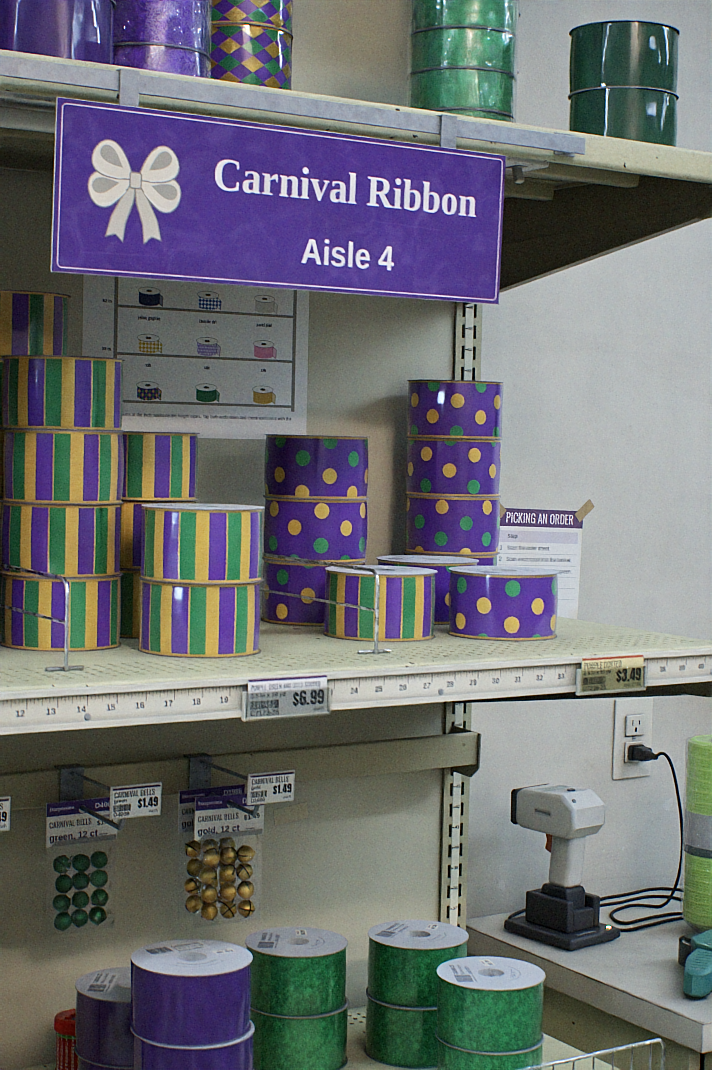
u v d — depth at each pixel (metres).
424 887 2.144
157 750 1.937
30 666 1.468
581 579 2.426
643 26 1.730
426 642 1.708
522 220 2.020
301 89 1.987
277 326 1.987
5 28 1.388
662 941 2.249
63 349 1.713
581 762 2.446
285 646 1.649
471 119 1.550
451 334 2.118
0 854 1.844
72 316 1.853
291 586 1.826
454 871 2.161
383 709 2.096
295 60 1.980
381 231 1.471
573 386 2.399
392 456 2.082
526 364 2.353
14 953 1.859
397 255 1.482
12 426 1.574
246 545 1.561
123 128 1.337
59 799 1.814
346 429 2.045
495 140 1.531
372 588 1.700
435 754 2.071
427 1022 1.892
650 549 2.492
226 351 1.954
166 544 1.548
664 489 2.499
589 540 2.430
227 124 1.384
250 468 1.980
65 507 1.563
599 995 2.081
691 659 1.727
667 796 2.537
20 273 1.819
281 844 2.030
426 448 1.998
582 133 1.620
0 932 1.849
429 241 1.498
